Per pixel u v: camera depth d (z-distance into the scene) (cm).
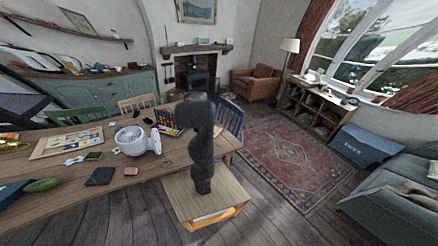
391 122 184.4
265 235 122.1
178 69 293.7
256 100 331.8
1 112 129.2
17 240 119.4
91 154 94.4
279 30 260.2
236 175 180.1
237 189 97.7
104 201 134.3
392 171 147.4
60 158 93.3
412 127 175.7
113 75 199.3
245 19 276.4
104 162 93.3
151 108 152.4
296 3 224.4
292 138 240.2
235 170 186.0
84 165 89.7
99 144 106.0
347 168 193.1
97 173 84.2
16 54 170.5
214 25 228.7
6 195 73.6
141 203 136.8
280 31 259.5
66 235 117.6
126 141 87.6
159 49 216.5
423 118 169.3
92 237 115.3
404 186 132.0
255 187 168.1
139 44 222.2
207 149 54.3
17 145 98.0
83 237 115.8
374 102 190.3
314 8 203.5
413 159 162.7
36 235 119.8
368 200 112.2
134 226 119.8
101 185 79.9
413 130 176.2
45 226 123.1
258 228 127.0
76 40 192.7
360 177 182.2
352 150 198.9
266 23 275.5
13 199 74.4
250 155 206.5
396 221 107.1
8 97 161.4
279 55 288.6
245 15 270.8
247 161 198.0
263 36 295.8
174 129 127.6
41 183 73.7
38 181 74.6
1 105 148.9
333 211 143.4
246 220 133.6
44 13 178.7
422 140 175.8
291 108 304.4
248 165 193.5
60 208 71.5
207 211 82.9
